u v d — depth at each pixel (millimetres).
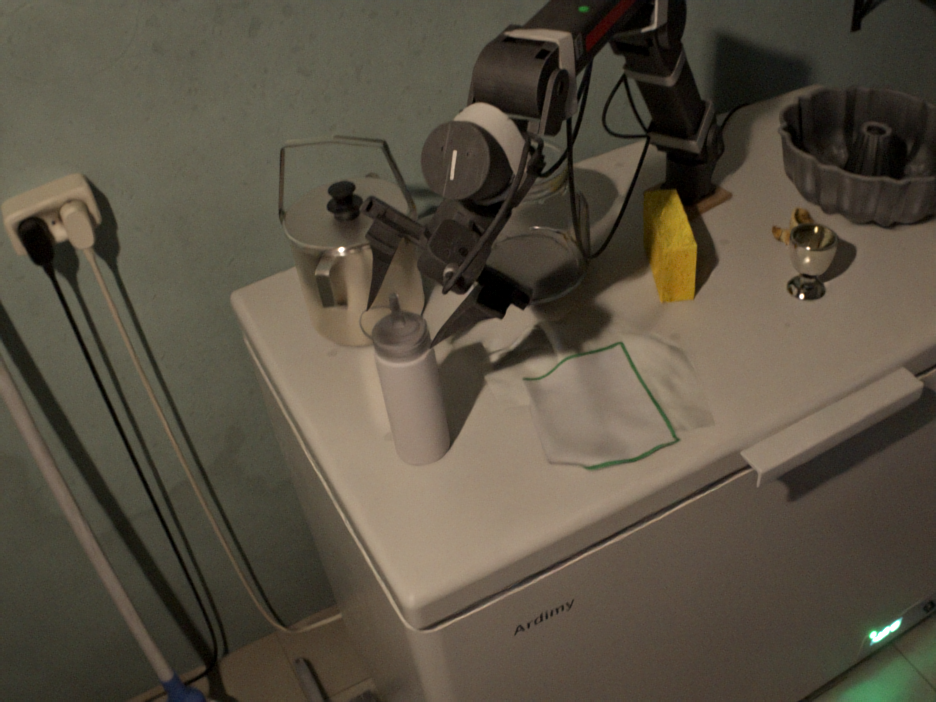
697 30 1488
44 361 1273
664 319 1142
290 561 1775
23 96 1045
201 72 1145
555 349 1081
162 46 1099
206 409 1469
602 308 1163
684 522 1055
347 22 1202
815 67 1666
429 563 921
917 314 1123
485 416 1051
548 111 786
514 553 929
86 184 1123
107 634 1649
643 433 1015
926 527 1456
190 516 1584
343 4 1183
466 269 774
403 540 942
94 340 1296
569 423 1023
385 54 1258
